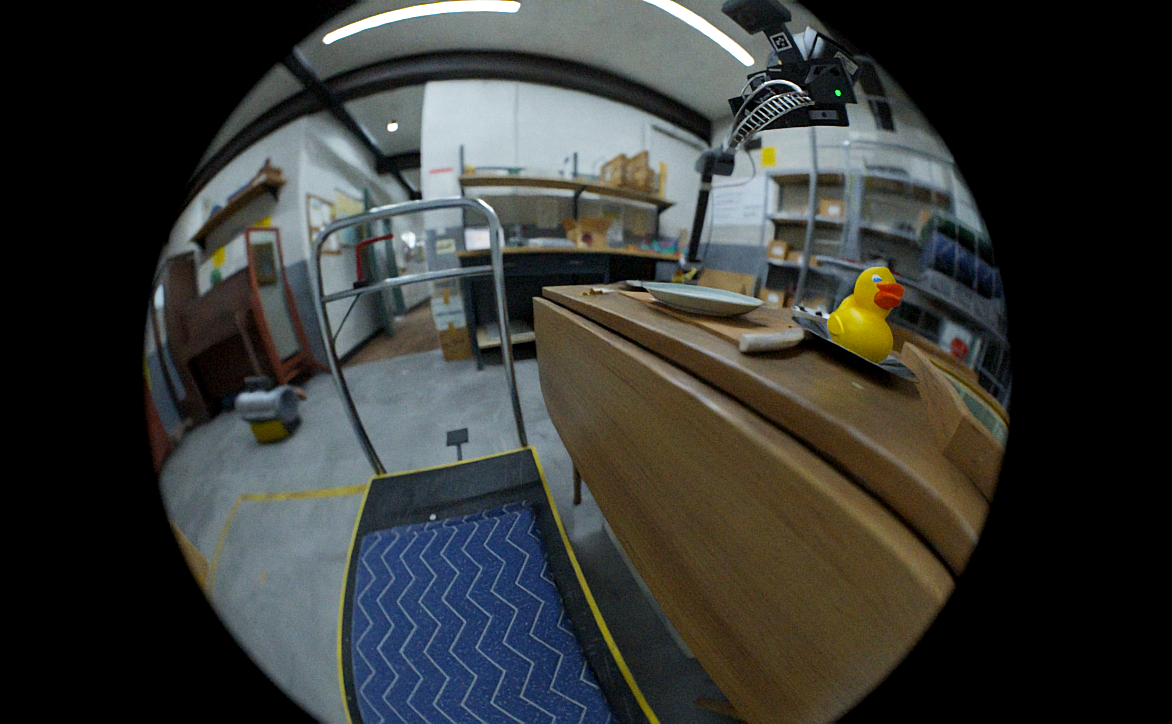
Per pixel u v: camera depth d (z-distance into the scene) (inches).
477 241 66.12
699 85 47.04
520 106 52.74
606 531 26.13
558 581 12.48
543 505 18.12
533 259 59.22
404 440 39.29
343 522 21.62
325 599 11.23
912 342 10.09
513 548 13.84
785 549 2.85
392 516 15.22
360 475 29.97
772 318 9.52
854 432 2.35
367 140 52.35
